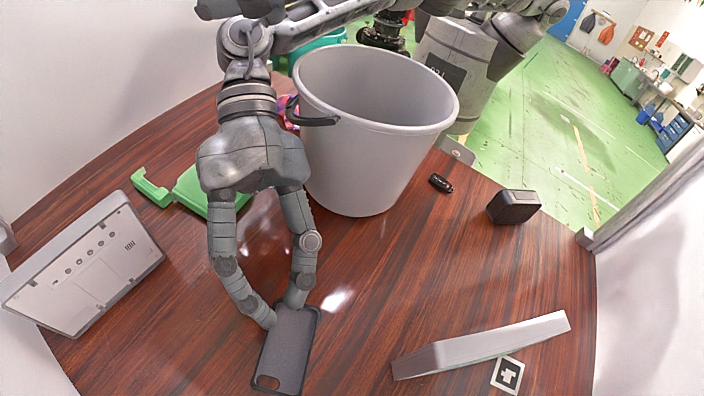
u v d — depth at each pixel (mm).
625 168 2570
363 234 542
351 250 516
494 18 762
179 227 478
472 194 665
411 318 450
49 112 384
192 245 462
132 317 358
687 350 239
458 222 601
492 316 469
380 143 389
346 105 615
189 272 430
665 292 334
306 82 494
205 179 298
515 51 753
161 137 612
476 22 848
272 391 334
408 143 396
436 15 532
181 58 627
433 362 269
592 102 3895
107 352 313
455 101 442
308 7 374
